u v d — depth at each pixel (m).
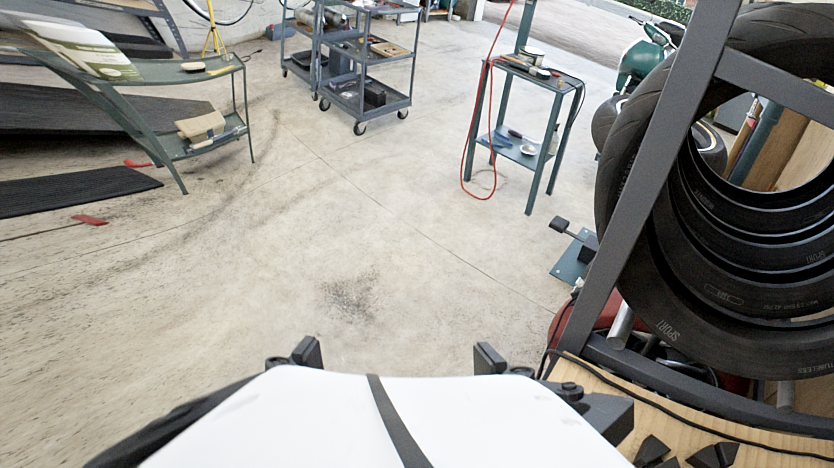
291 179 1.655
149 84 0.963
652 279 0.535
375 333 1.175
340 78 2.426
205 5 2.211
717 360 0.526
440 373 1.144
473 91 3.442
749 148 1.437
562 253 1.926
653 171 0.393
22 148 1.183
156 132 1.250
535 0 1.971
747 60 0.327
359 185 1.844
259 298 0.992
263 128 1.882
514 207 2.140
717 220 0.845
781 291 0.632
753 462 0.383
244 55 2.562
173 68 1.104
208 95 1.834
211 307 0.854
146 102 1.426
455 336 1.306
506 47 5.166
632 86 3.644
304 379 0.067
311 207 1.565
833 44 0.323
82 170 1.136
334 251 1.415
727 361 0.523
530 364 1.306
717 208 0.914
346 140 2.142
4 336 0.761
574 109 2.090
